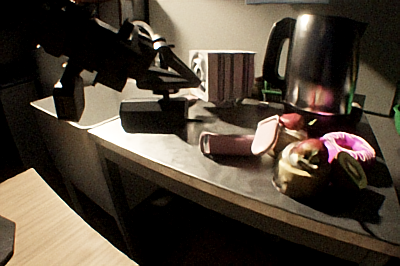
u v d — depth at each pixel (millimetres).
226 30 835
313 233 221
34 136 1283
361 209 204
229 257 768
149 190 725
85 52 184
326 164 225
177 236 1157
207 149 357
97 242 329
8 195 418
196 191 314
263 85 676
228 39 847
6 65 1575
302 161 227
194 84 246
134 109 437
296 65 378
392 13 461
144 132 428
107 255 306
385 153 636
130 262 297
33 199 417
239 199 254
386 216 186
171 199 1463
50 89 987
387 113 588
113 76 150
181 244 842
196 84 248
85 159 533
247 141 318
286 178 237
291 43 402
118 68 147
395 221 176
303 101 384
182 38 973
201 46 934
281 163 247
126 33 247
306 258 955
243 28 791
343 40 304
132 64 149
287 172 235
